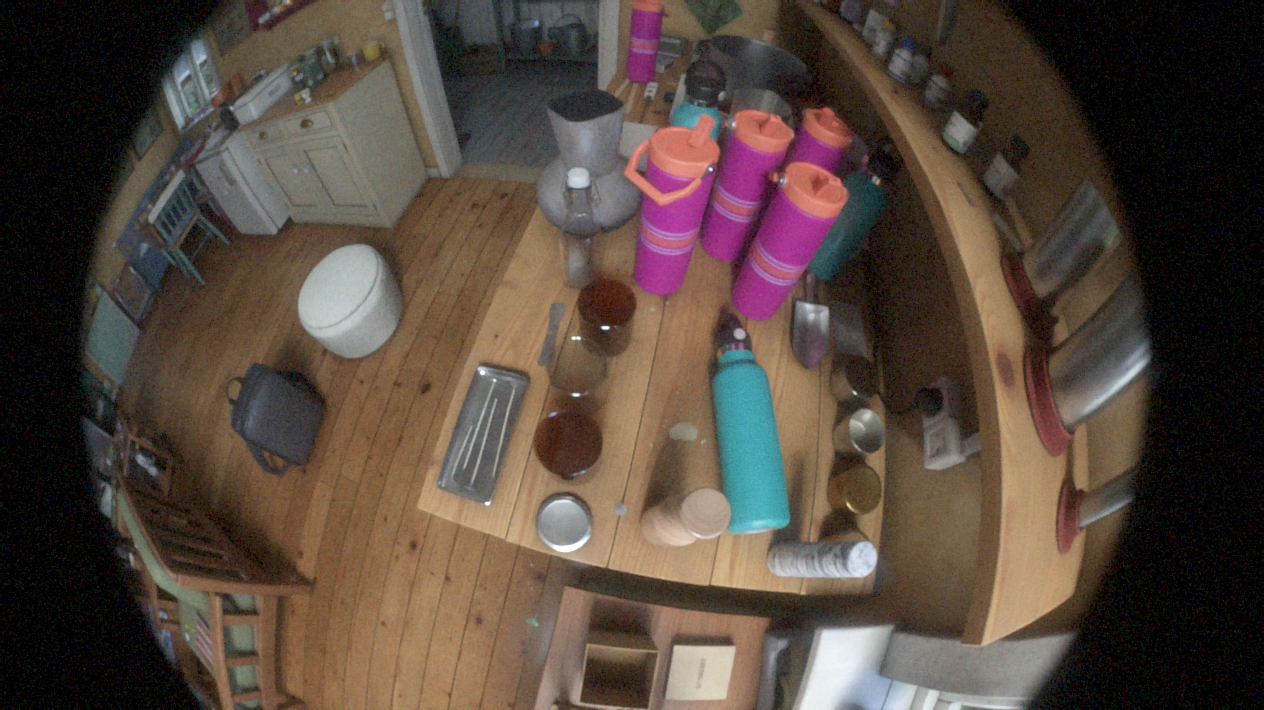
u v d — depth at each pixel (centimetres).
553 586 118.0
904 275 53.7
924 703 23.6
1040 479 12.7
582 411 50.6
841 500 42.7
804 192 36.0
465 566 118.9
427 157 186.4
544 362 53.2
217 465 121.2
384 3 94.0
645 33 74.3
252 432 95.4
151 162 106.9
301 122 113.1
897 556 40.3
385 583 112.9
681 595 69.6
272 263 173.2
